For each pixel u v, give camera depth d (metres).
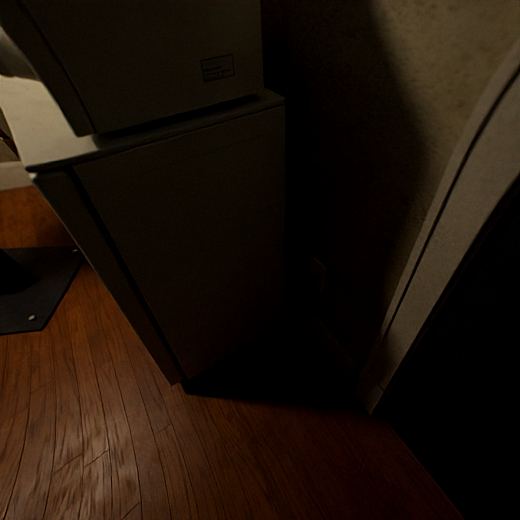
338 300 0.884
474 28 0.376
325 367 1.081
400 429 0.891
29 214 1.770
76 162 0.472
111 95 0.460
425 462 0.855
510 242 0.424
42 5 0.395
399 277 0.629
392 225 0.587
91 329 1.225
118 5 0.418
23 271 1.394
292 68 0.649
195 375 1.041
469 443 0.693
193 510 0.838
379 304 0.724
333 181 0.684
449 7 0.388
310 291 1.021
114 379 1.080
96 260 0.587
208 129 0.555
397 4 0.430
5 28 0.395
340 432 0.938
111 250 0.595
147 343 0.809
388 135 0.513
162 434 0.954
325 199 0.737
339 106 0.579
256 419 0.972
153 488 0.872
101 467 0.915
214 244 0.730
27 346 1.191
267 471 0.879
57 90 0.430
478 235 0.438
